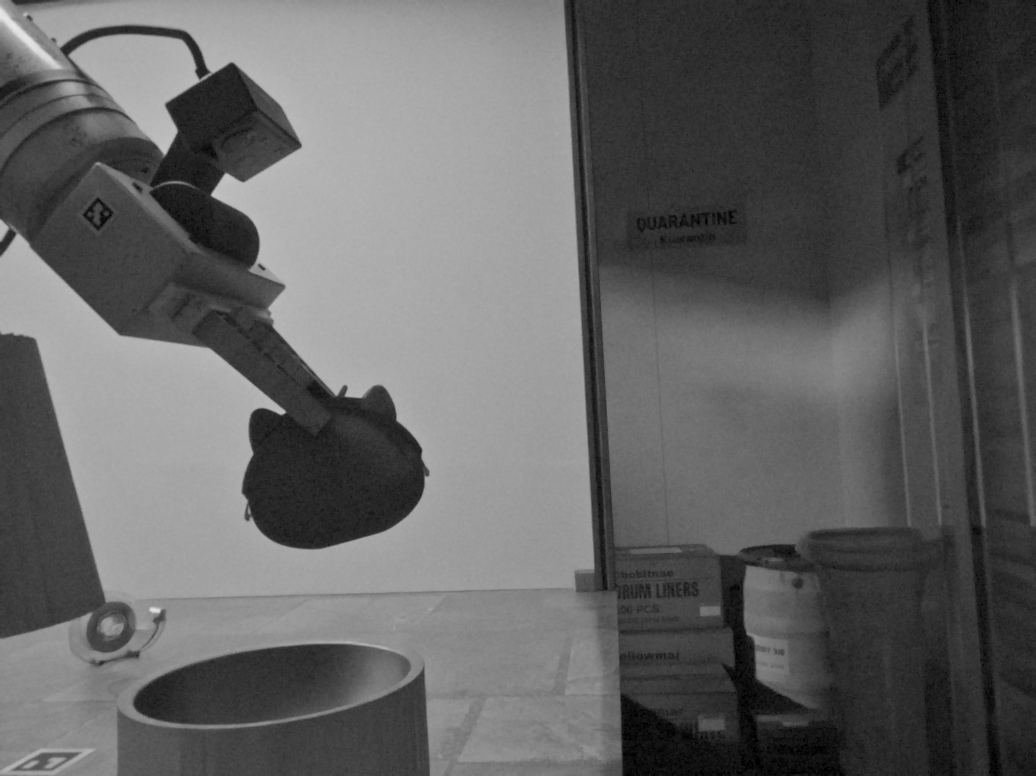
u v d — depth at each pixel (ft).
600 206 9.383
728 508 9.063
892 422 7.312
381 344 3.967
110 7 4.228
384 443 1.494
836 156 8.519
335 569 3.939
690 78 9.347
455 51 3.995
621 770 1.735
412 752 1.392
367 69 4.044
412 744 1.394
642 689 7.080
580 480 3.820
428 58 4.010
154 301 1.344
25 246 4.218
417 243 3.970
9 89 1.428
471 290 3.927
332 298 4.008
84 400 4.137
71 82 1.496
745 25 9.311
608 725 2.004
